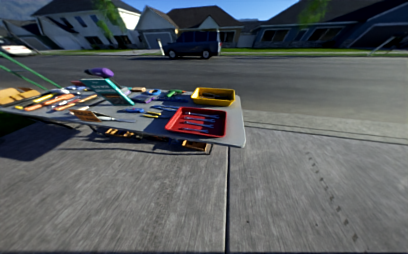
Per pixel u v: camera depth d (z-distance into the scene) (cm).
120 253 54.5
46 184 81.9
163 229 61.2
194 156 99.8
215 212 66.9
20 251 55.5
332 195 73.2
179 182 81.5
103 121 48.2
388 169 87.1
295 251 54.1
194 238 58.2
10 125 141.8
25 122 145.9
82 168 92.0
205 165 92.4
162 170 89.4
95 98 68.5
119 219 65.0
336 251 53.9
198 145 109.6
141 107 58.0
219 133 40.3
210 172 87.4
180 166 92.0
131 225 62.8
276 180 81.6
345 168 88.3
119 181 82.8
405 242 55.9
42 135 126.2
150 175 86.2
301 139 114.7
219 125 44.1
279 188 77.2
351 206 68.2
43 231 61.3
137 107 58.1
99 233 60.3
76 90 80.9
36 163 96.5
